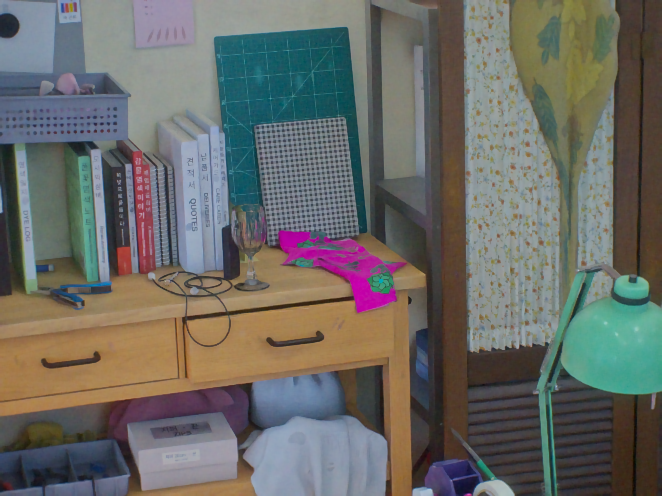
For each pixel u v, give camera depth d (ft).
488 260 10.774
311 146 11.848
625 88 10.667
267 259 11.485
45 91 10.902
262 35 11.813
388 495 11.478
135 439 11.134
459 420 10.994
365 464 11.246
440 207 10.653
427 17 10.796
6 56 11.304
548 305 10.960
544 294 10.959
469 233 10.711
